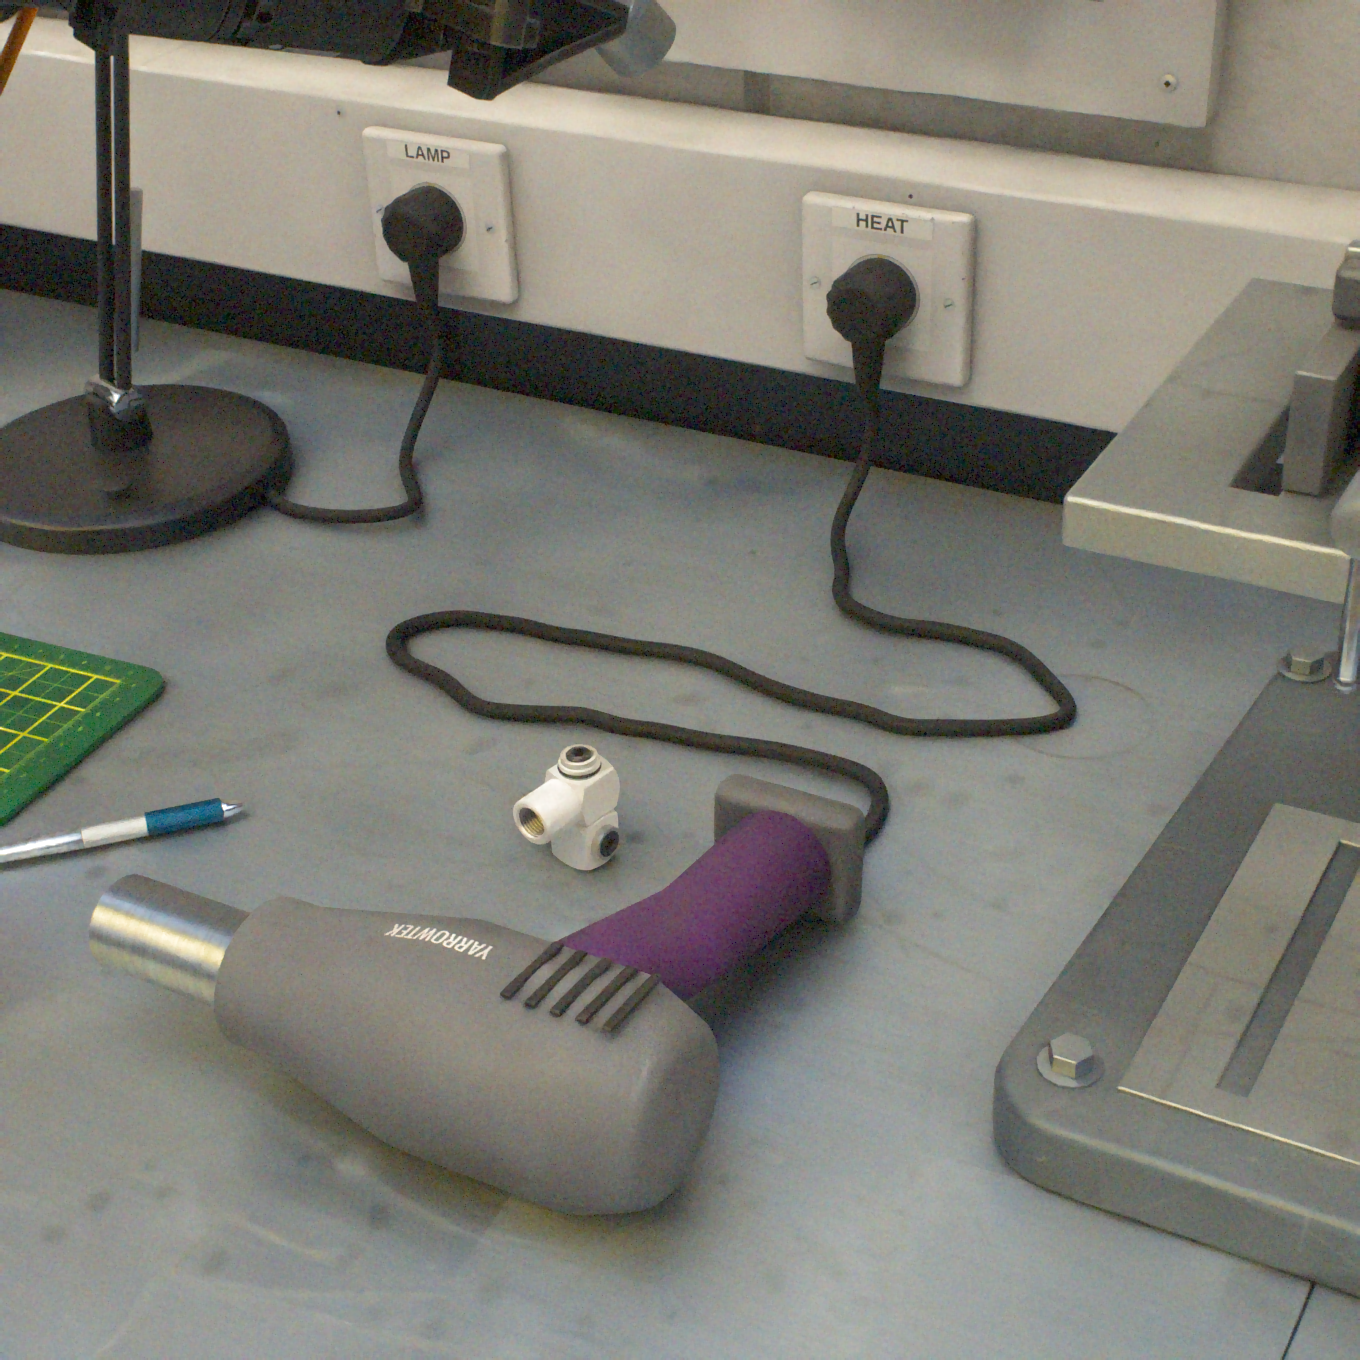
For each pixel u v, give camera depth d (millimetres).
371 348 1307
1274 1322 665
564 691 978
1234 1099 700
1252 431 623
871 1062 768
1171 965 760
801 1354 662
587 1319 677
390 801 913
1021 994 795
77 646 1028
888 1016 788
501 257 1134
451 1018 686
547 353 1245
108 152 1097
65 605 1061
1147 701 953
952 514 1102
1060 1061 711
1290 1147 684
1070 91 996
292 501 1142
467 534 1105
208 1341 675
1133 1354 657
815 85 1080
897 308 1010
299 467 1175
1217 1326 665
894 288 1010
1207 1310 670
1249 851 808
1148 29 965
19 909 861
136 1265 703
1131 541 592
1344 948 760
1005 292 1015
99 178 1102
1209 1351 657
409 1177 731
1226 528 578
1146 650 988
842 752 929
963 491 1122
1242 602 1019
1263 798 839
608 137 1078
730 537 1091
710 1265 693
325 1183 730
